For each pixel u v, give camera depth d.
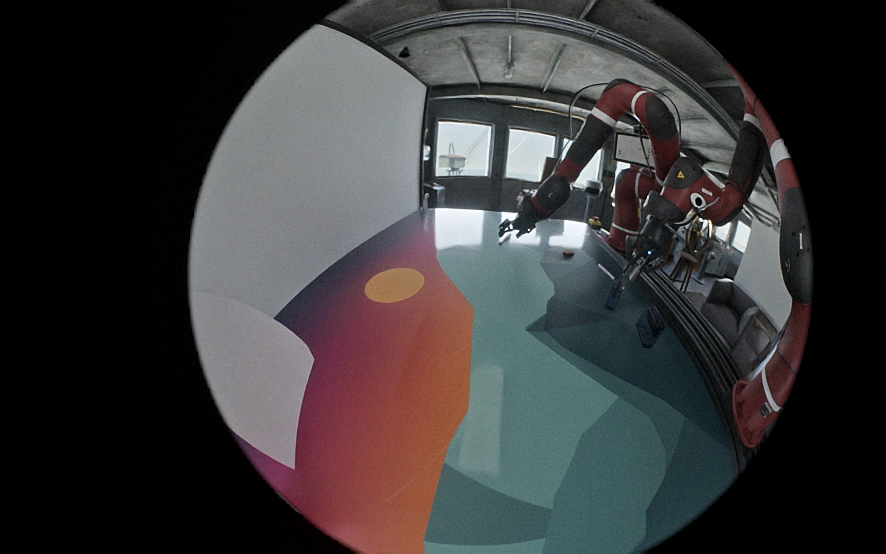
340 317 0.369
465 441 0.207
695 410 0.195
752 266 1.105
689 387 0.249
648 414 0.225
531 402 0.272
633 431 0.204
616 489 0.122
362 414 0.203
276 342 0.153
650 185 0.573
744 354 1.046
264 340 0.125
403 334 0.367
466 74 1.397
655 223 0.354
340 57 0.190
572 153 0.566
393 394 0.251
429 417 0.231
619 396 0.270
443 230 0.937
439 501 0.119
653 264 0.419
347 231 0.639
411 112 0.855
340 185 0.535
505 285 0.562
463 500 0.126
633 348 0.371
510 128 2.703
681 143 1.710
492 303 0.487
